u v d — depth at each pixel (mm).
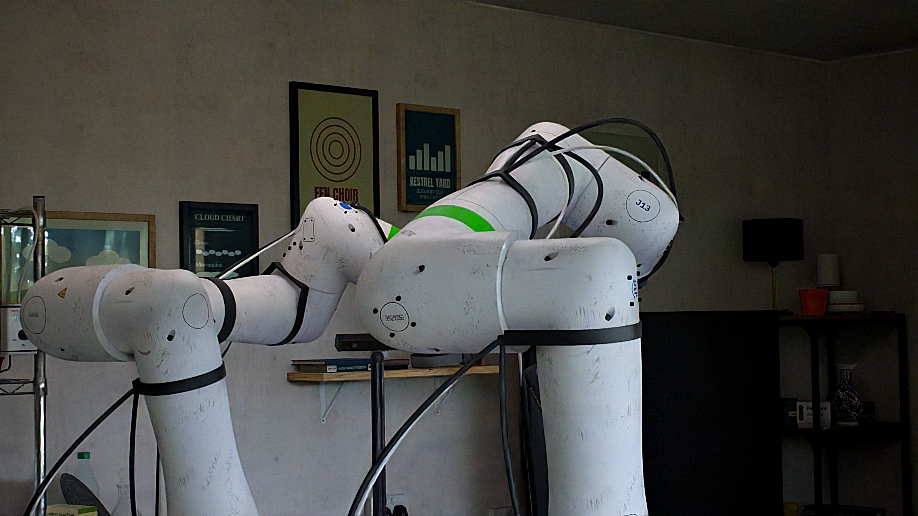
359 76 4758
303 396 4569
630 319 1544
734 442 5548
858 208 6303
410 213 4874
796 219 5830
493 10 5151
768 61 6153
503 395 1562
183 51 4339
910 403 6121
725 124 5954
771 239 5804
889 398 6188
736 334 5581
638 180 1976
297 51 4604
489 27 5135
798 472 6178
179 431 1943
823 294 5801
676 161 5751
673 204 1977
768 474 5674
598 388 1530
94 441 4107
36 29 4043
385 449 1532
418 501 4849
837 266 6154
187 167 4333
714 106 5913
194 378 1932
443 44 4995
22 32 4016
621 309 1535
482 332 1568
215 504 1959
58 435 4039
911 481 6113
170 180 4294
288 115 4572
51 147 4058
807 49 6103
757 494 5625
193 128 4351
